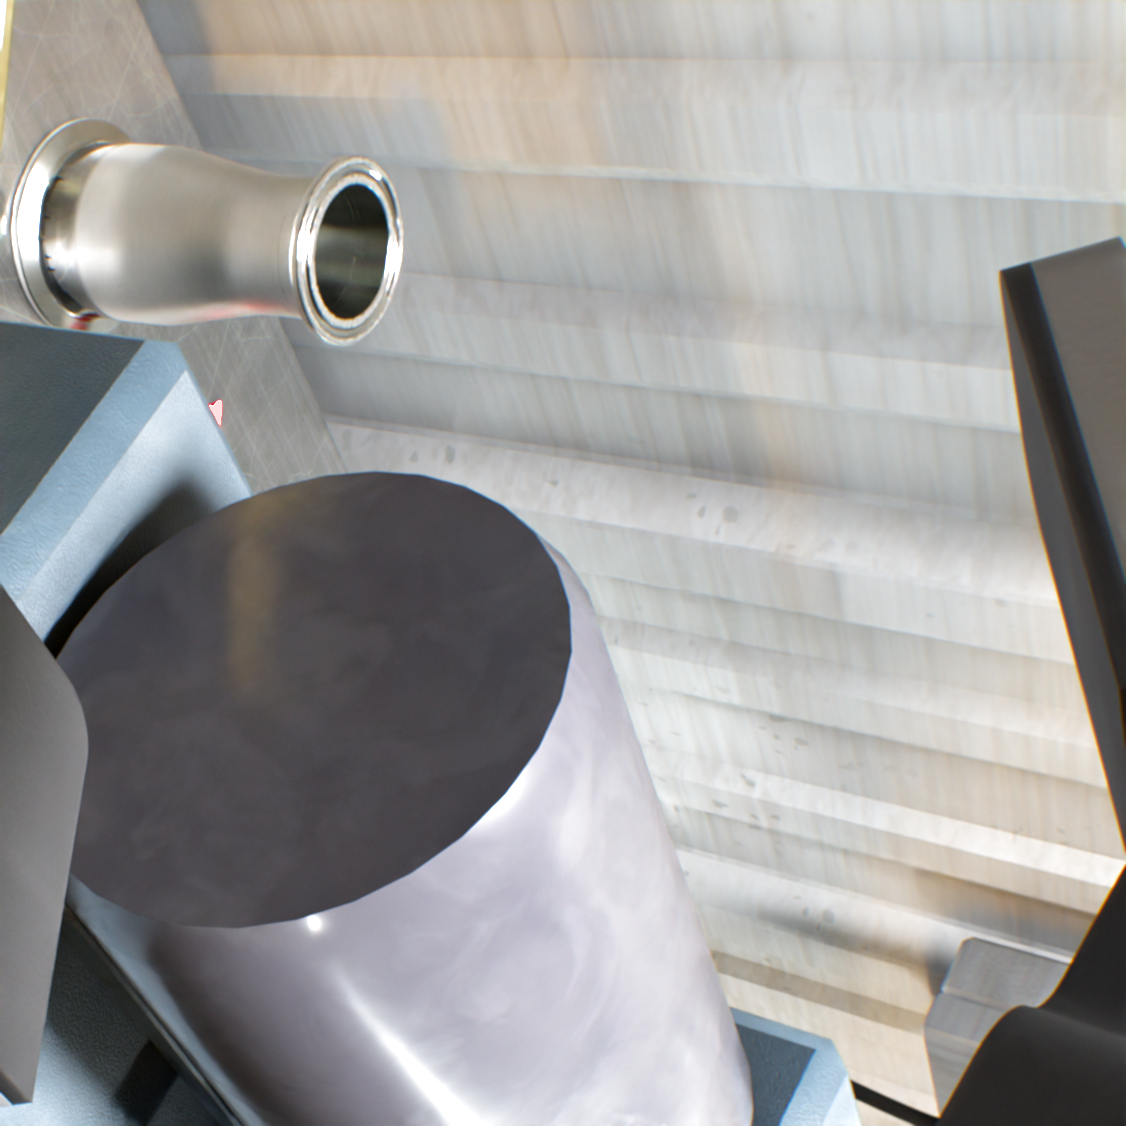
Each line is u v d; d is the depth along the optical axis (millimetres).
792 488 646
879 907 840
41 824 147
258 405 669
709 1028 448
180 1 613
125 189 539
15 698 147
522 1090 396
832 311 572
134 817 376
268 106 621
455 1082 387
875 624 649
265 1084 399
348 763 363
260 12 598
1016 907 784
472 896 348
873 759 752
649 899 397
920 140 498
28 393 438
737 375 606
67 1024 461
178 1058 488
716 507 662
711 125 530
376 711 367
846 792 782
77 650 411
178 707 389
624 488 683
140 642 405
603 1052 403
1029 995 754
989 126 483
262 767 371
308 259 507
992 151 489
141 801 378
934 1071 789
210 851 364
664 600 740
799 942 866
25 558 412
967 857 761
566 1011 386
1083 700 656
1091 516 101
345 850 351
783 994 949
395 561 389
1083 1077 77
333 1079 386
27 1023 139
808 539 642
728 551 660
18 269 562
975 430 580
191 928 355
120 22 570
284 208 514
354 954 349
